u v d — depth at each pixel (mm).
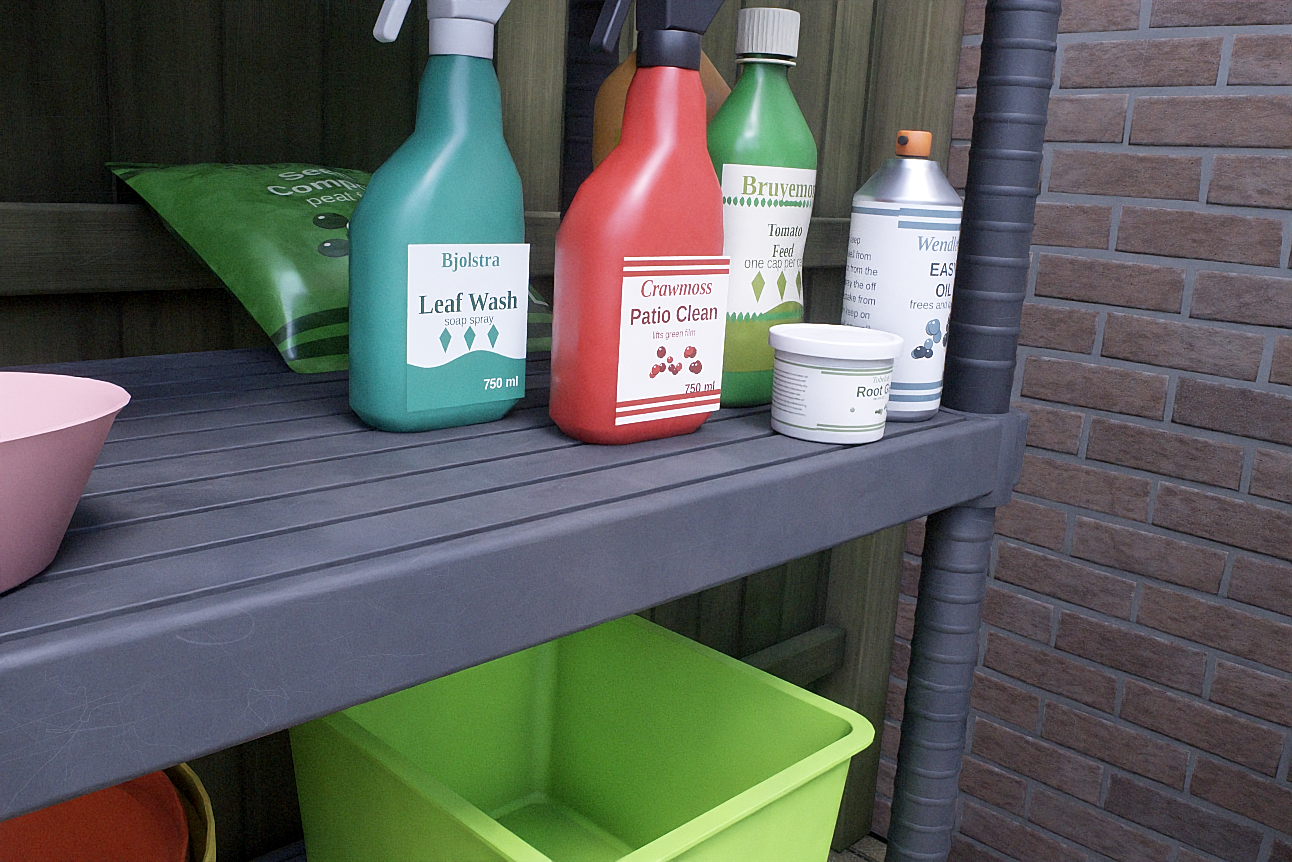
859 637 1826
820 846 770
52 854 623
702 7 576
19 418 401
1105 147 1551
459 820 635
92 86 909
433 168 564
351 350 588
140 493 459
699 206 585
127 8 910
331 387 691
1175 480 1539
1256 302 1436
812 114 1586
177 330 997
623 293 557
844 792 1887
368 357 576
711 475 542
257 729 369
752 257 678
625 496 501
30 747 316
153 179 890
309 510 451
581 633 972
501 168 591
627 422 577
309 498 466
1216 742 1538
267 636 364
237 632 356
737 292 679
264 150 1020
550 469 533
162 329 986
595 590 473
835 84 1603
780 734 823
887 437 651
